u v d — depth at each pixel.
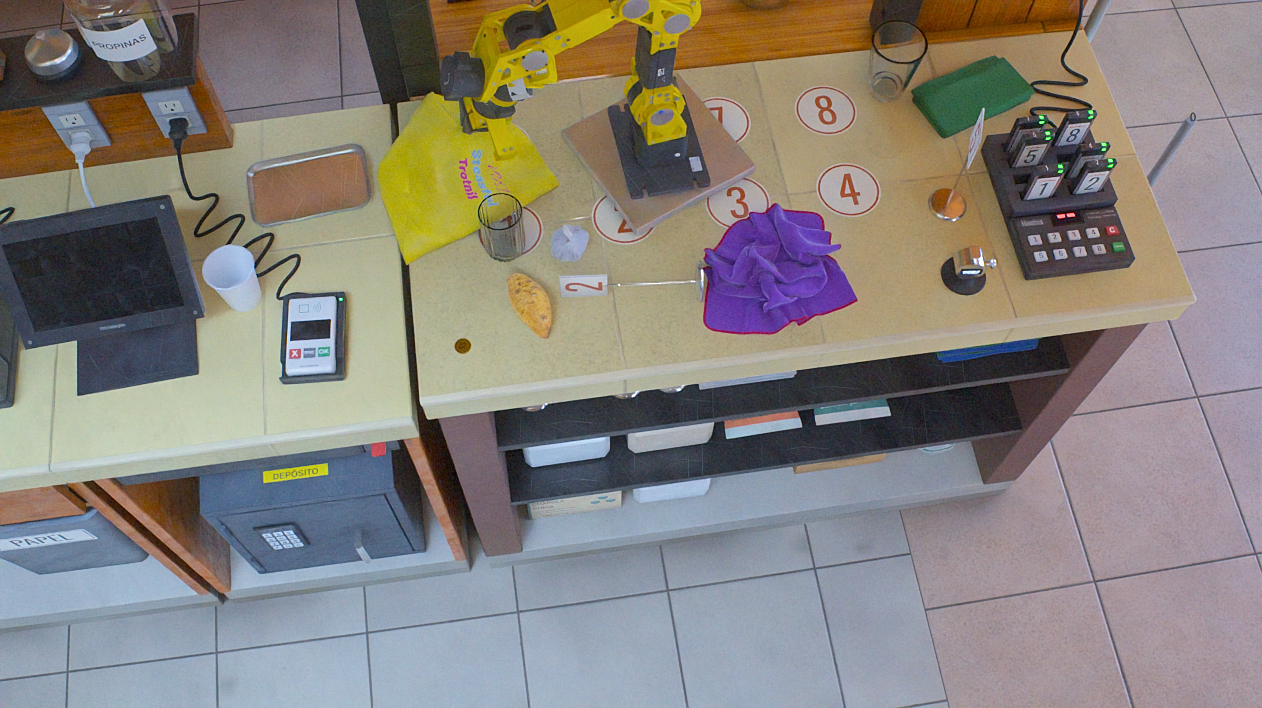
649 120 1.752
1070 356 2.076
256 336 1.825
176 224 1.656
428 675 2.508
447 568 2.559
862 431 2.327
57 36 1.709
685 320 1.774
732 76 1.976
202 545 2.322
